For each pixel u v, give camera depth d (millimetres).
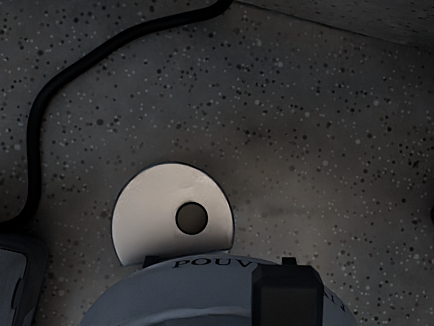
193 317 119
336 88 351
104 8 340
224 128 346
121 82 341
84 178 339
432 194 356
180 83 343
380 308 354
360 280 353
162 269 167
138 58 341
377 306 354
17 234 321
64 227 338
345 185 352
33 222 337
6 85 335
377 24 327
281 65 348
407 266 355
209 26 345
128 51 341
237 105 346
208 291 153
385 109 354
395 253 354
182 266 166
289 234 349
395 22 317
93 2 339
